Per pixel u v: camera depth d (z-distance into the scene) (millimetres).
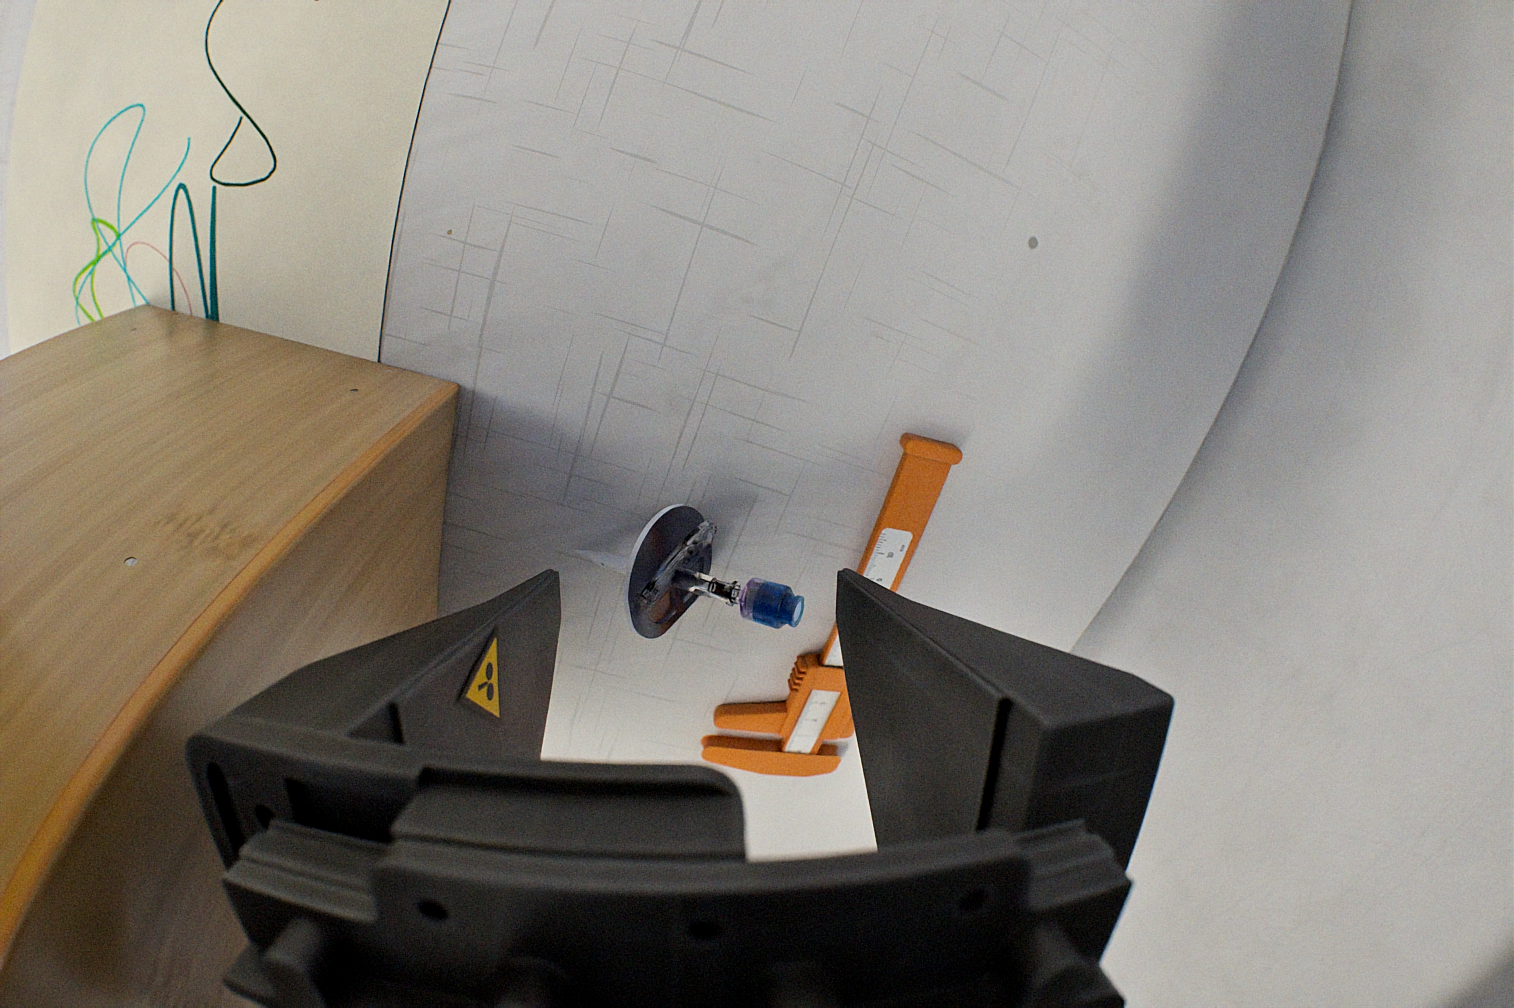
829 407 167
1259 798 127
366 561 113
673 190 137
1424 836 67
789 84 126
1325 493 135
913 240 147
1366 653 108
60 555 50
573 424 163
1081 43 120
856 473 178
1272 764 128
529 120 125
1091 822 55
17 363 74
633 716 219
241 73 103
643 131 129
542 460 168
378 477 110
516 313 148
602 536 181
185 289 128
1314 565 134
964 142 135
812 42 121
